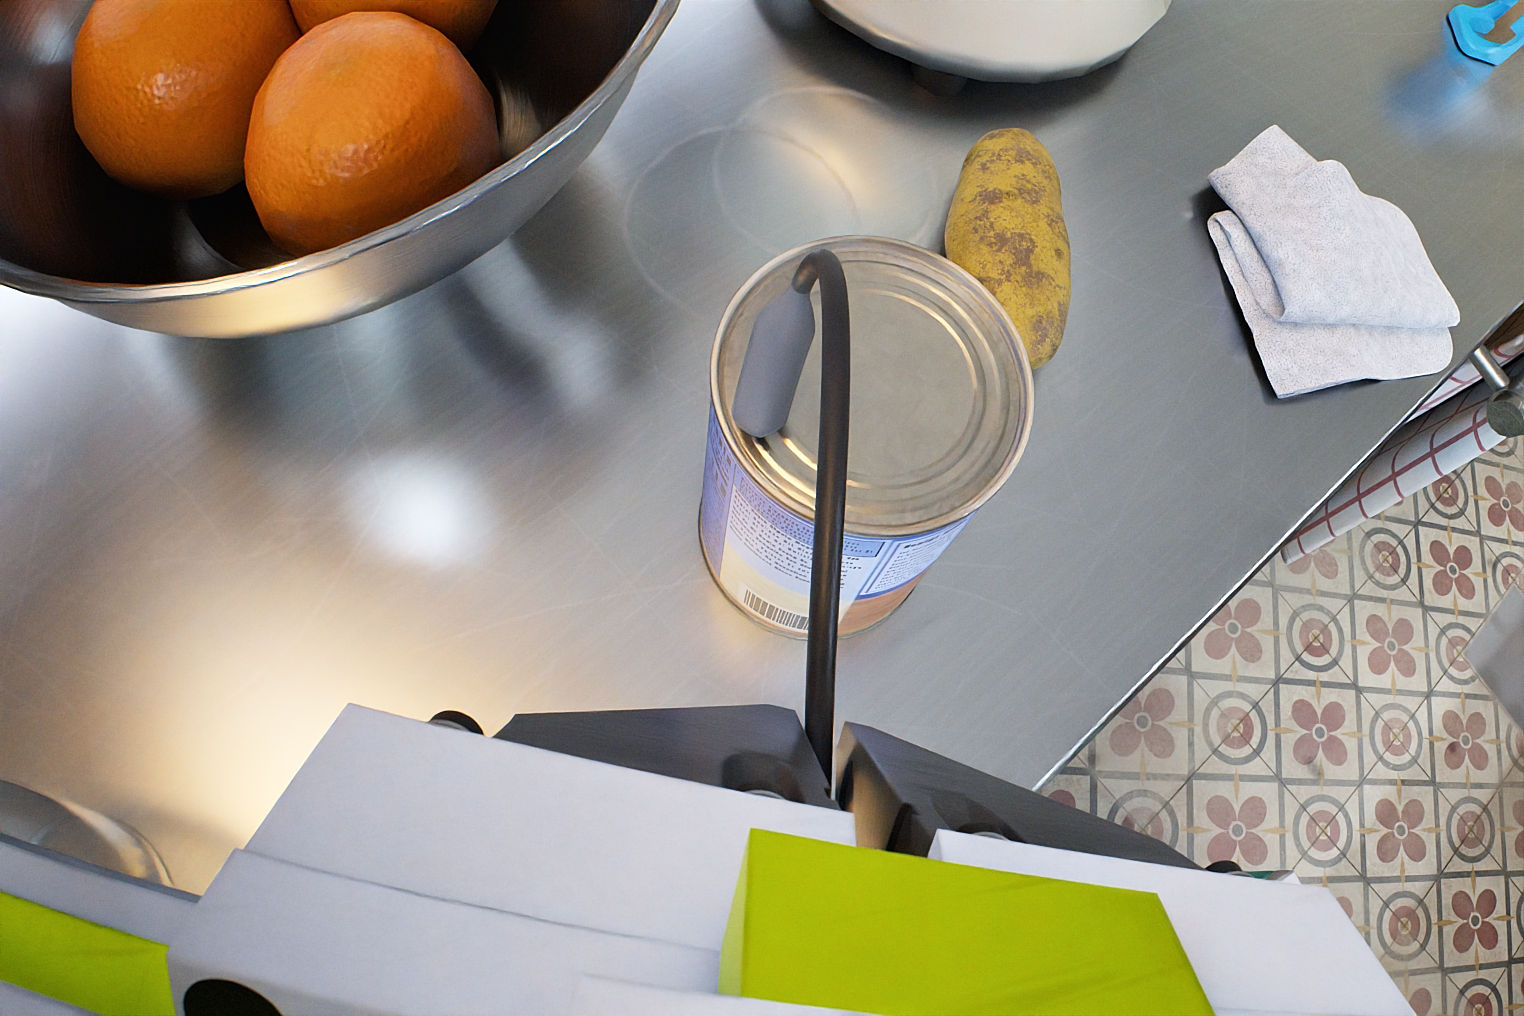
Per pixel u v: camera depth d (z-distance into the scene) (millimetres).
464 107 237
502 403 286
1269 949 90
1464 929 1509
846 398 134
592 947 56
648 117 328
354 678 250
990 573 348
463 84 237
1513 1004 1518
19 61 180
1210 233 428
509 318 293
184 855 215
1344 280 416
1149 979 61
